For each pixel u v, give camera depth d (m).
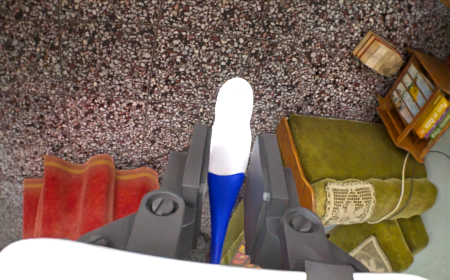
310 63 1.440
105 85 1.363
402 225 1.569
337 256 0.085
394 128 1.553
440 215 1.509
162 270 0.051
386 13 1.251
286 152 1.518
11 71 1.183
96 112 1.477
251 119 1.683
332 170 1.388
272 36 1.299
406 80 1.442
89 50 1.207
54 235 1.389
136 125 1.591
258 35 1.287
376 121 1.856
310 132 1.506
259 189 0.102
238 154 0.136
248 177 0.130
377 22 1.289
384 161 1.519
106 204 1.531
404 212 1.421
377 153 1.542
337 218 1.299
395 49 1.376
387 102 1.592
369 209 1.328
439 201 1.532
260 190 0.100
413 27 1.320
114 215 1.596
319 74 1.500
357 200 1.295
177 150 1.794
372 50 1.290
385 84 1.611
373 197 1.327
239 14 1.198
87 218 1.455
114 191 1.690
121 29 1.164
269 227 0.092
